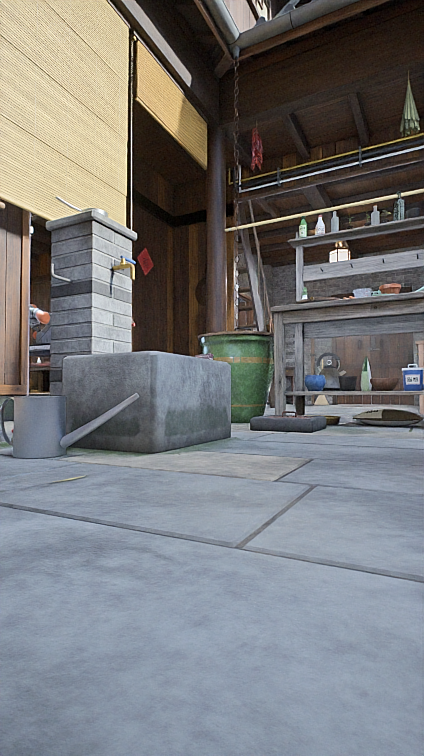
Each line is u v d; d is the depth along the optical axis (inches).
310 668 12.46
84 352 74.01
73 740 9.88
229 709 10.84
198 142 140.36
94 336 73.64
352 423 118.48
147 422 58.09
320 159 185.20
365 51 127.36
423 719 10.49
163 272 212.94
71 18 90.39
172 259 220.71
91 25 95.83
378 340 324.80
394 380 103.57
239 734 10.04
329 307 106.68
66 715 10.65
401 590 17.40
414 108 122.32
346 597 16.81
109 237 77.53
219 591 17.35
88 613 15.63
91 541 23.32
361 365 329.57
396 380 103.91
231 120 147.62
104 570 19.46
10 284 134.49
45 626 14.75
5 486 37.41
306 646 13.55
